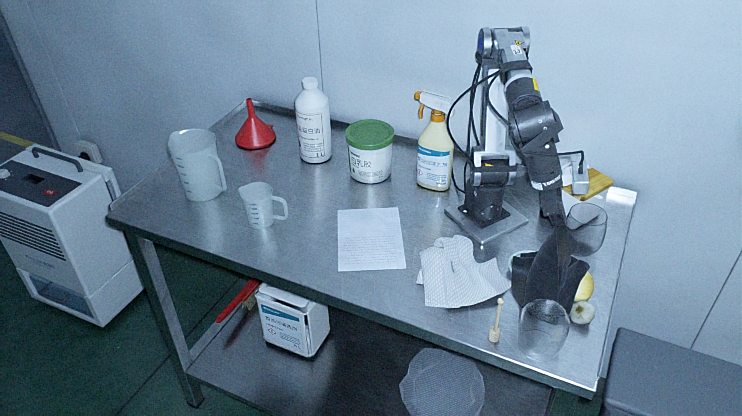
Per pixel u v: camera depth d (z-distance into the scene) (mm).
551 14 1314
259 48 1729
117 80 2092
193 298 2320
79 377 2048
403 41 1511
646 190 1462
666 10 1214
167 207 1456
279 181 1534
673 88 1295
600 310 1187
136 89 2076
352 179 1537
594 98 1383
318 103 1490
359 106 1693
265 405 1727
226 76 1852
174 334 1720
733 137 1302
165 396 1985
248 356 1861
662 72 1286
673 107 1319
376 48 1557
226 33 1751
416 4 1437
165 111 2078
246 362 1844
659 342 1576
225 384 1784
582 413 1919
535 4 1317
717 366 1518
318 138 1544
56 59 2171
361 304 1205
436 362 1711
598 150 1454
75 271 1996
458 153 1610
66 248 1929
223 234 1376
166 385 2017
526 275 1229
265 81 1794
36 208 1851
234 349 1883
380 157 1472
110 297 2165
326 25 1583
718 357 1664
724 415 1413
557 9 1303
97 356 2115
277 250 1332
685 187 1415
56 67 2199
